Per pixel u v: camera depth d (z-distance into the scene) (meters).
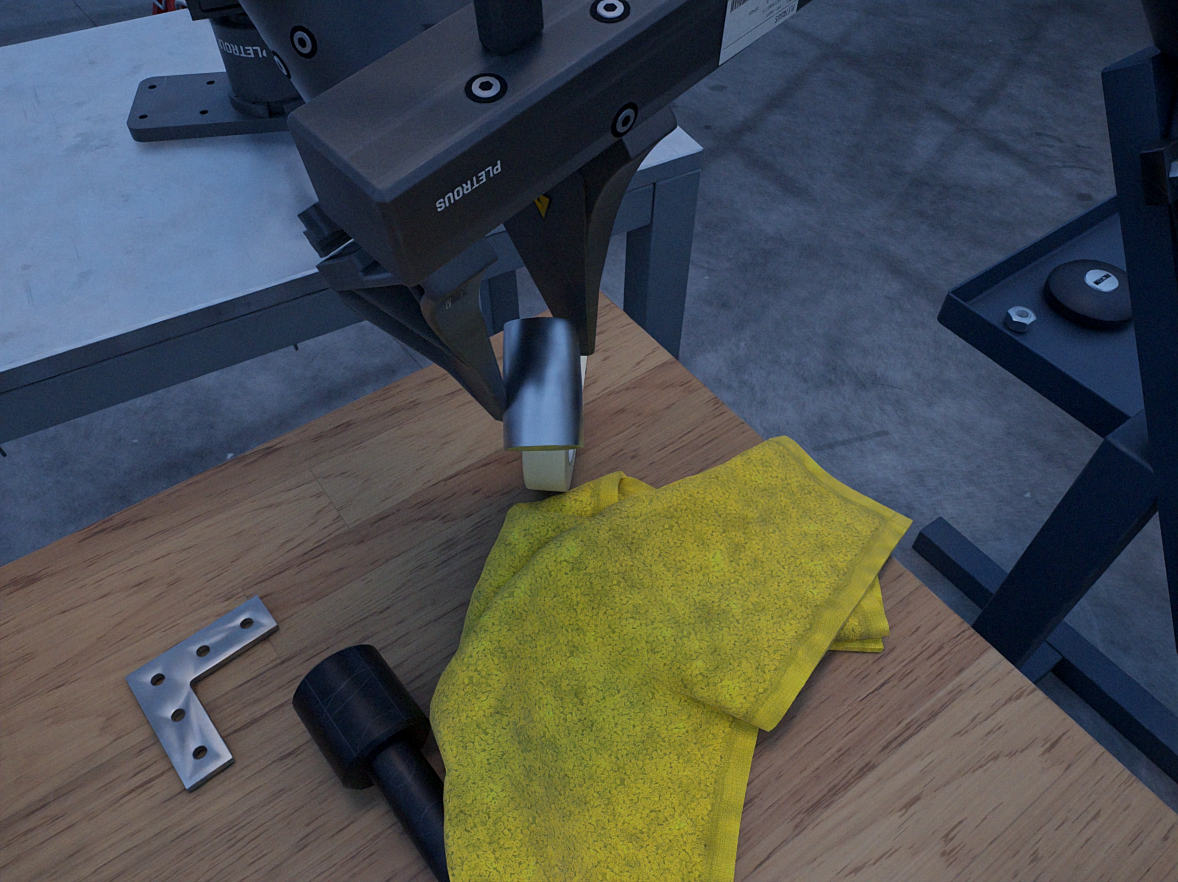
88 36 0.689
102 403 0.504
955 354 1.707
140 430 1.570
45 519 1.447
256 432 1.569
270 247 0.523
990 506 1.477
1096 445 1.563
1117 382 0.757
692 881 0.316
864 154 2.148
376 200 0.151
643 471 0.442
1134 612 1.351
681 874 0.318
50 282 0.502
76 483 1.494
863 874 0.324
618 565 0.371
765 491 0.411
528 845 0.295
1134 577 1.390
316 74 0.237
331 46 0.230
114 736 0.354
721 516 0.393
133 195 0.556
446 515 0.424
